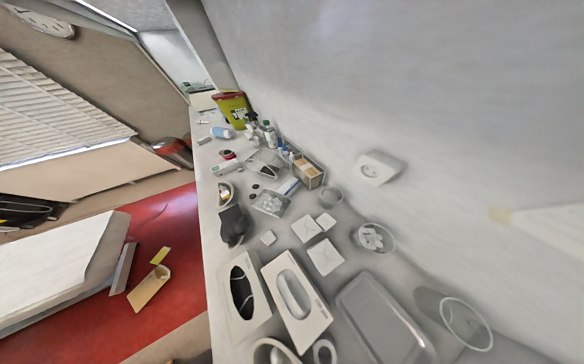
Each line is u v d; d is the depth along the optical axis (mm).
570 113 91
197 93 1262
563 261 132
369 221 430
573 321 151
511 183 132
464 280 247
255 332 289
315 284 340
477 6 97
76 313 981
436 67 129
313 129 396
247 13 341
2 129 1112
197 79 1469
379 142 231
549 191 116
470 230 188
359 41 171
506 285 190
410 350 258
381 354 257
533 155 112
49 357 840
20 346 882
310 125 397
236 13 387
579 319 146
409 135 184
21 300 571
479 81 114
